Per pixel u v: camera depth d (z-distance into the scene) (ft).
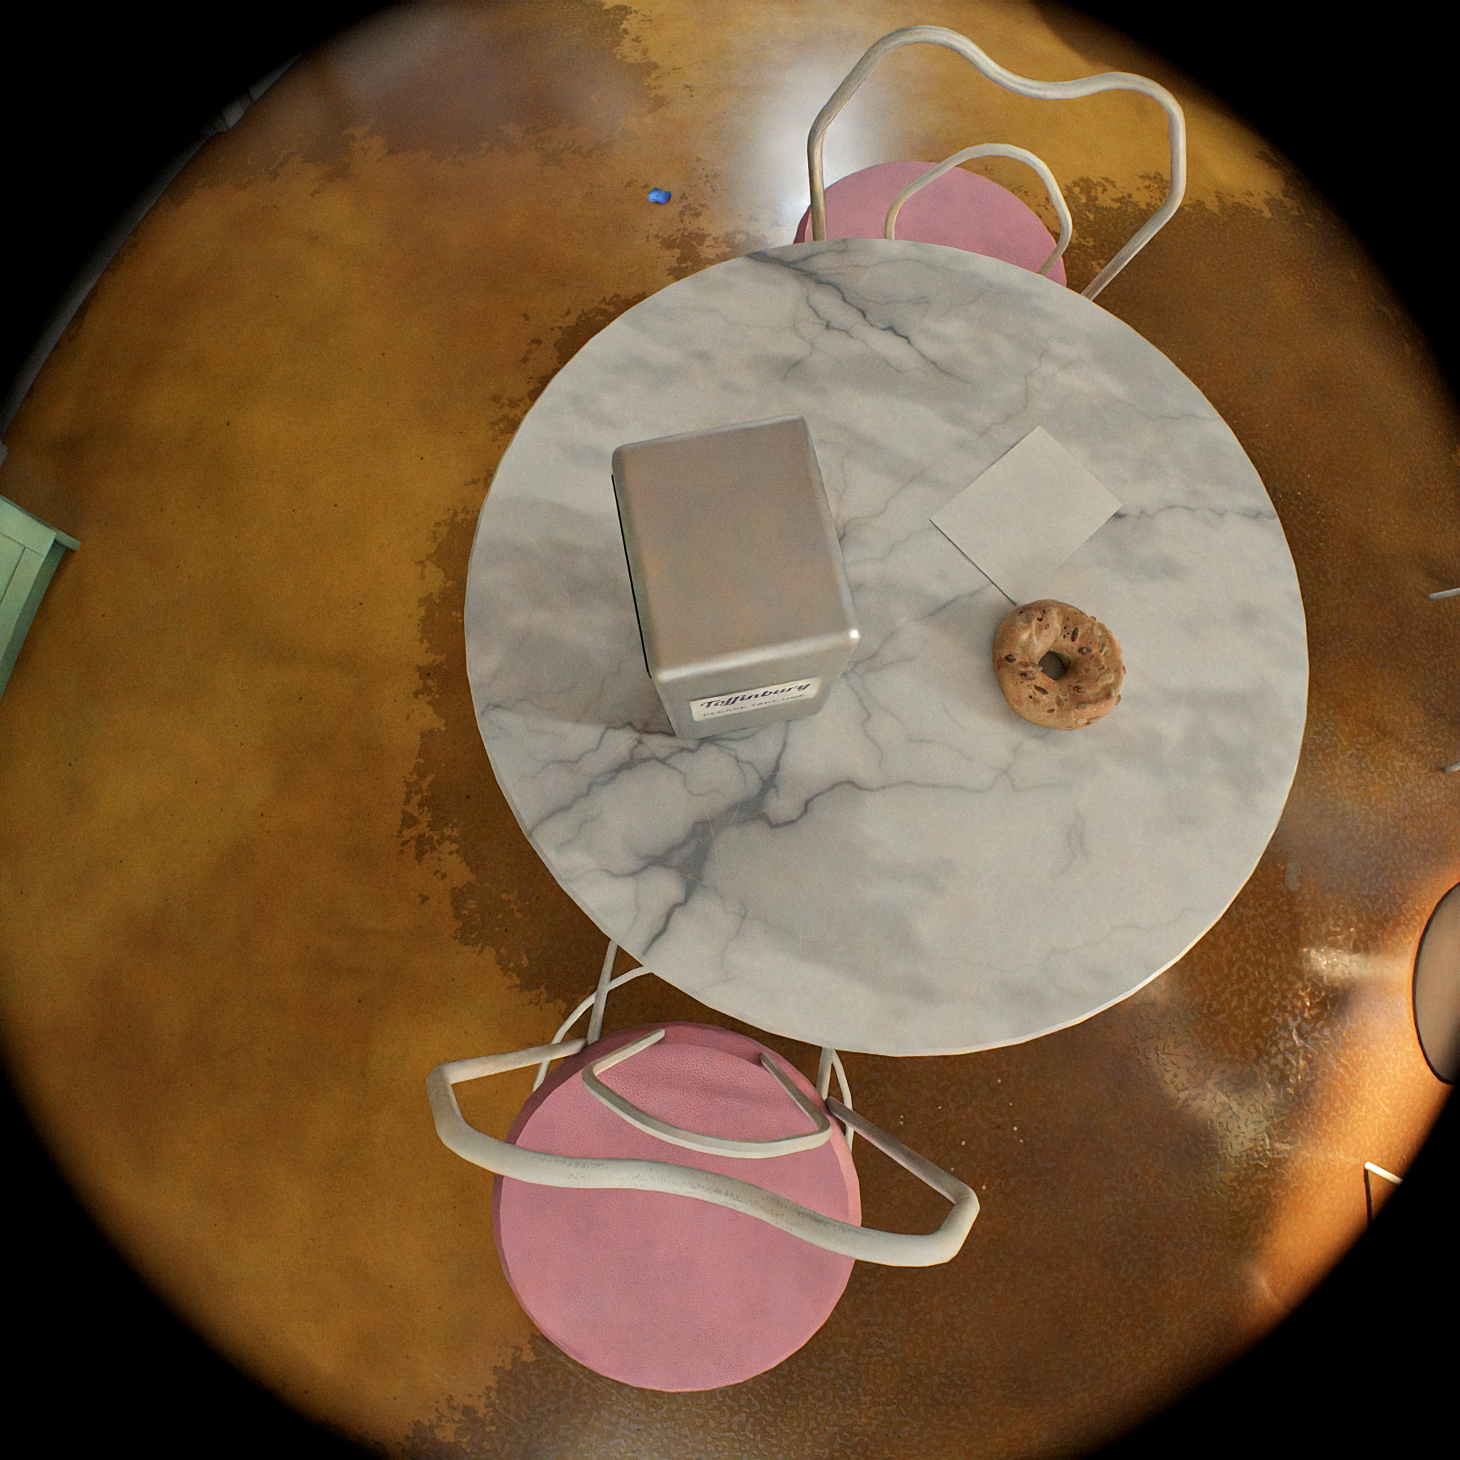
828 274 1.731
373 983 3.712
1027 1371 3.273
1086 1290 3.359
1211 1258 3.367
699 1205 2.091
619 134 4.896
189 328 4.606
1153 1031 3.630
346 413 4.414
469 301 4.580
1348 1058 3.566
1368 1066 3.551
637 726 1.501
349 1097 3.591
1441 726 3.949
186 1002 3.684
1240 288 4.612
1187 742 1.485
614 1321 2.017
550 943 3.753
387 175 4.860
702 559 1.047
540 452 1.632
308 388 4.462
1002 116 4.945
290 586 4.174
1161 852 1.439
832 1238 0.964
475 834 3.870
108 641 4.121
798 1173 2.108
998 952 1.404
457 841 3.863
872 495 1.603
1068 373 1.671
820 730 1.496
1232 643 1.530
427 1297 3.379
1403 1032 3.580
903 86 5.008
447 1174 3.514
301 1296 3.362
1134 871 1.432
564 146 4.877
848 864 1.441
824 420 1.643
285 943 3.753
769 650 1.021
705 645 1.020
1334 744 3.933
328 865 3.839
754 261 1.740
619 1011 3.682
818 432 1.637
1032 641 1.447
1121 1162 3.495
